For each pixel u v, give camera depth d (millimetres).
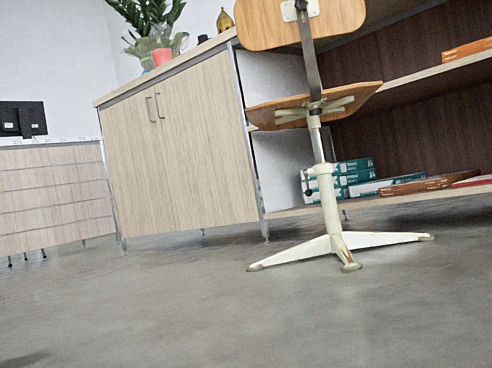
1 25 7382
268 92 2381
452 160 2226
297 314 944
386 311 860
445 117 2225
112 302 1459
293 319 915
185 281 1587
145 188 2801
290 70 2523
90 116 8141
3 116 4098
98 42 8446
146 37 2723
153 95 2649
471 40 2117
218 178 2371
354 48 2496
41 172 3919
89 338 1072
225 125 2296
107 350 948
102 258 3119
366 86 1369
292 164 2428
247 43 1402
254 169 2203
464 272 1039
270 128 1749
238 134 2244
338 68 2572
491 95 2087
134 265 2352
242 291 1257
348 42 2515
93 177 4214
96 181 4228
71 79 8007
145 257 2644
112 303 1443
